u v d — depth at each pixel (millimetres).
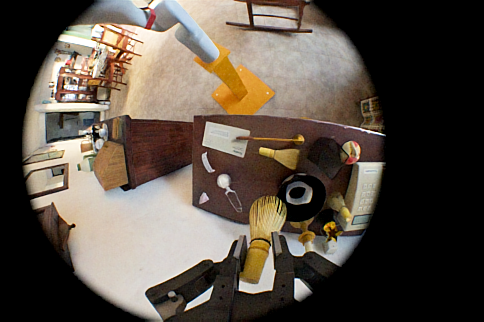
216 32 1005
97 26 789
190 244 315
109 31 1037
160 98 1563
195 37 287
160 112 1592
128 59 1934
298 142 260
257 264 67
